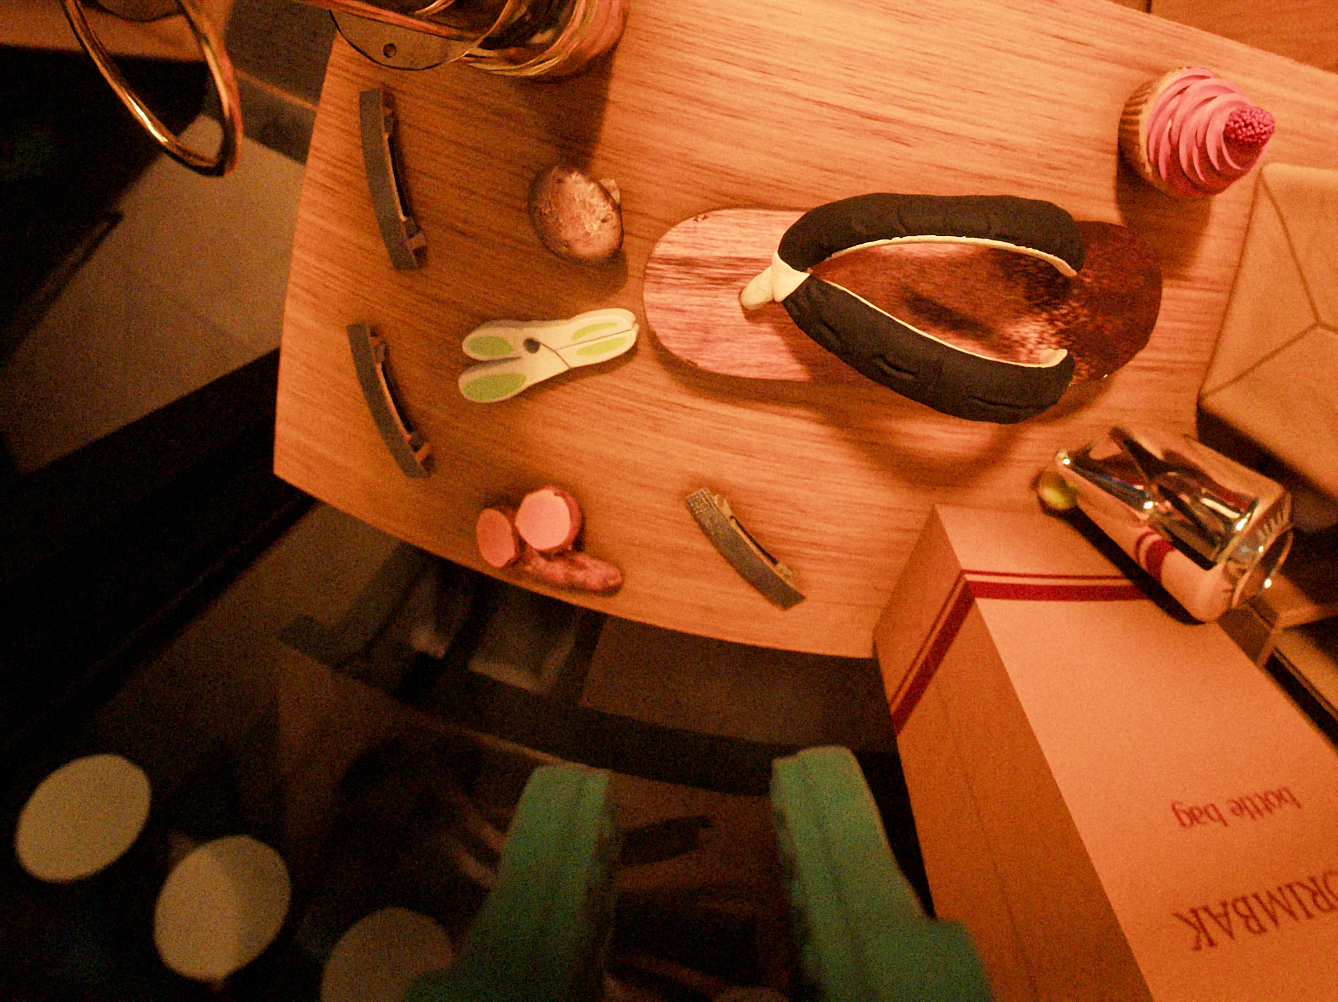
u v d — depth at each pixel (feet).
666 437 0.817
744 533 0.778
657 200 0.872
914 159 0.894
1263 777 0.271
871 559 0.792
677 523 0.794
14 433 2.842
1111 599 0.588
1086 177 0.898
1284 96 0.929
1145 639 0.502
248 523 0.750
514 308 0.838
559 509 0.737
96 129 3.400
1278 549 0.518
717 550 0.788
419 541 0.760
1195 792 0.271
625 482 0.802
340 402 0.793
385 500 0.769
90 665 0.347
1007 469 0.823
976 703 0.462
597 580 0.722
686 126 0.889
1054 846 0.254
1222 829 0.227
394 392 0.787
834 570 0.787
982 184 0.892
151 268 3.276
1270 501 0.531
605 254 0.773
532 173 0.870
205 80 3.494
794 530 0.798
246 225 3.394
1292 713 0.343
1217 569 0.497
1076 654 0.482
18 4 2.532
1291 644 0.487
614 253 0.785
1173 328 0.864
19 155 2.458
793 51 0.910
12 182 3.249
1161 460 0.679
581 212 0.758
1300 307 0.710
